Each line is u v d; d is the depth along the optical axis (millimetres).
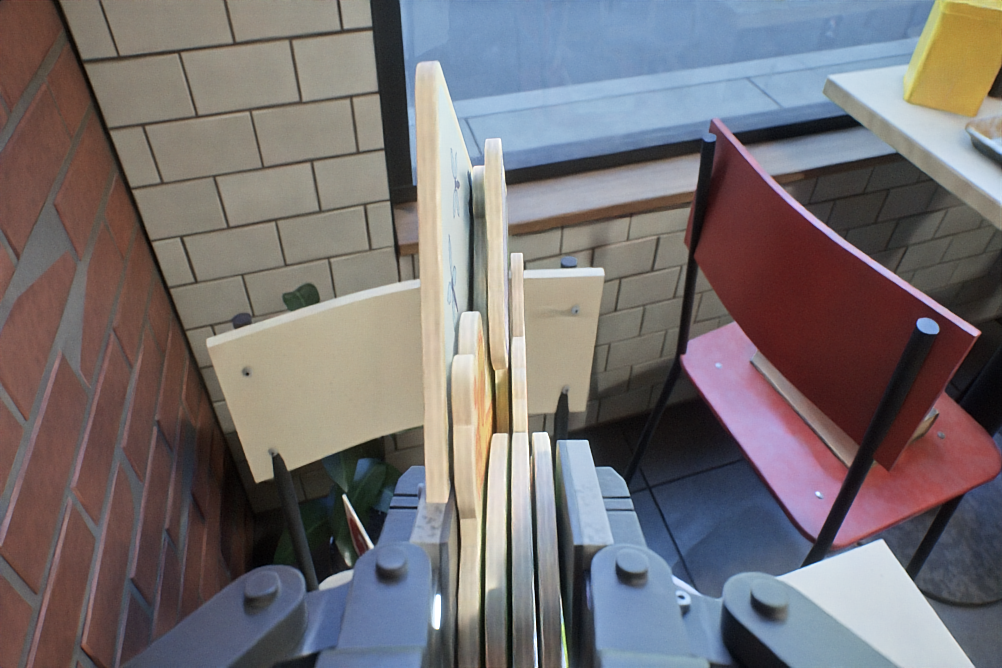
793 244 687
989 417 1168
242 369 560
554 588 108
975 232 1512
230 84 830
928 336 553
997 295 1720
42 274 607
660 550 1309
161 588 780
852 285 631
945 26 927
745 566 1285
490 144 144
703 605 87
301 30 816
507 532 124
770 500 1389
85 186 729
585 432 1518
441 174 108
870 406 653
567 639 104
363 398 645
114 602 652
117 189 834
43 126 646
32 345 567
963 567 1263
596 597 81
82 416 639
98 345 705
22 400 536
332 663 65
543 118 2621
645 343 1393
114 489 693
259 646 76
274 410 603
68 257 666
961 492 859
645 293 1299
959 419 941
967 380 1631
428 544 95
